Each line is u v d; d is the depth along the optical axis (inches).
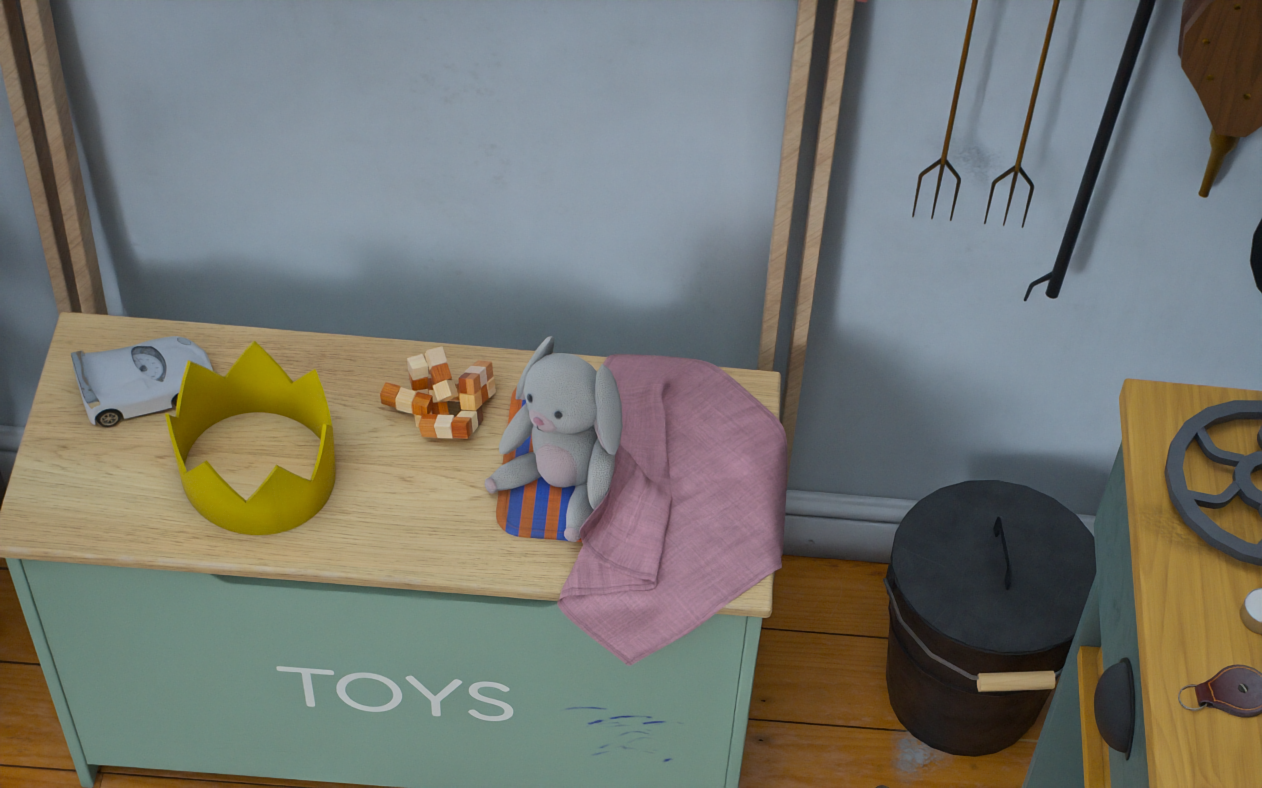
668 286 98.47
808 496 110.20
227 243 96.88
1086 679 86.80
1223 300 98.21
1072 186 92.80
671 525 89.77
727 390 94.30
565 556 88.63
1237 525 72.84
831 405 104.87
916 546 101.14
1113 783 75.18
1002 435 106.34
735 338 101.18
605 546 88.59
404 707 95.78
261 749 98.98
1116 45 86.50
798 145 88.32
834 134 88.22
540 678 93.62
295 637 91.56
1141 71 87.55
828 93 86.56
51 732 103.53
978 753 107.79
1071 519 103.08
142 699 95.81
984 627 98.90
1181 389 76.08
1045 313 99.24
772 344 96.74
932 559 100.70
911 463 108.29
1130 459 74.17
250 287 99.17
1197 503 72.33
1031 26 85.85
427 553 88.03
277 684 94.54
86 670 94.02
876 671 110.32
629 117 90.30
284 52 87.87
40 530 86.77
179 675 94.16
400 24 86.57
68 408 90.40
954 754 107.88
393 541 88.19
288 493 86.09
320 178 93.53
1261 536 72.68
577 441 86.99
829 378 103.28
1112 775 75.44
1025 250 96.00
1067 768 95.45
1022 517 102.63
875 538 112.37
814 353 101.88
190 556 86.78
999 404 104.48
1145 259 96.24
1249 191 92.72
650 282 98.29
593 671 93.07
